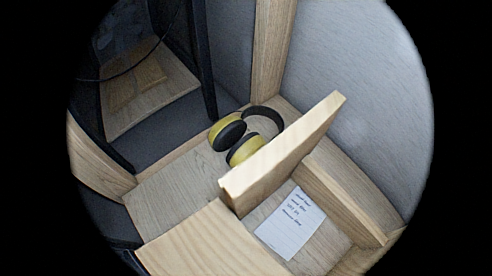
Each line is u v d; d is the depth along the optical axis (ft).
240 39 1.820
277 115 1.521
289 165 0.701
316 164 0.899
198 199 1.196
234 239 0.683
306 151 0.790
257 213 1.166
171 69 2.180
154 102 1.849
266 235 1.062
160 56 2.367
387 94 0.882
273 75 1.511
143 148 2.256
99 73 2.225
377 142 1.123
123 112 1.755
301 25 1.141
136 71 2.080
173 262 0.585
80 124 1.017
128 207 1.083
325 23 0.977
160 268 0.550
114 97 1.805
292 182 1.303
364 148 1.265
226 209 0.760
